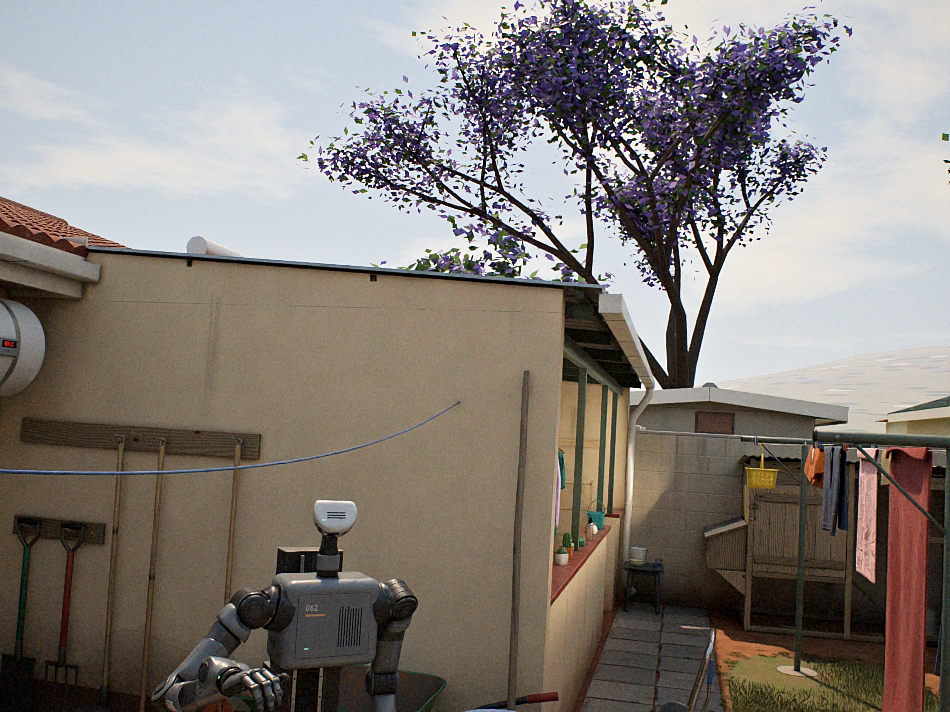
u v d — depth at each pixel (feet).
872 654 23.933
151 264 14.644
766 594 29.126
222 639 7.571
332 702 8.612
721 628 26.454
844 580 25.740
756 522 26.447
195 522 14.016
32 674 14.155
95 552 14.366
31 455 14.815
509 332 13.177
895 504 12.736
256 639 13.598
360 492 13.452
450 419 13.249
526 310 13.151
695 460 30.042
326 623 7.978
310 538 13.560
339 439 13.609
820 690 20.069
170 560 14.050
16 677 14.216
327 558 8.187
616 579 29.689
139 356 14.528
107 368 14.642
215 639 7.559
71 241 14.966
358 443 13.534
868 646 24.905
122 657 14.079
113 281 14.777
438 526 13.132
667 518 30.066
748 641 24.862
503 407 13.087
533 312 13.125
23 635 14.525
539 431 12.934
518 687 12.643
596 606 22.229
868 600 28.399
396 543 13.250
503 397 13.102
